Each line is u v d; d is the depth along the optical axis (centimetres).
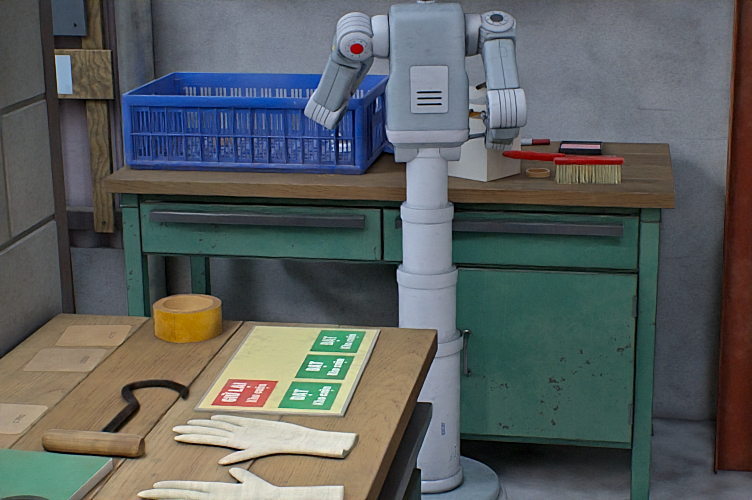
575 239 333.2
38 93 224.0
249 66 403.5
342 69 310.3
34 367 206.2
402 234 340.3
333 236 343.5
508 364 342.9
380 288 413.9
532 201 329.9
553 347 339.8
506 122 294.3
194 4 401.7
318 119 322.4
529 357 341.5
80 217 419.3
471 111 344.5
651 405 340.7
